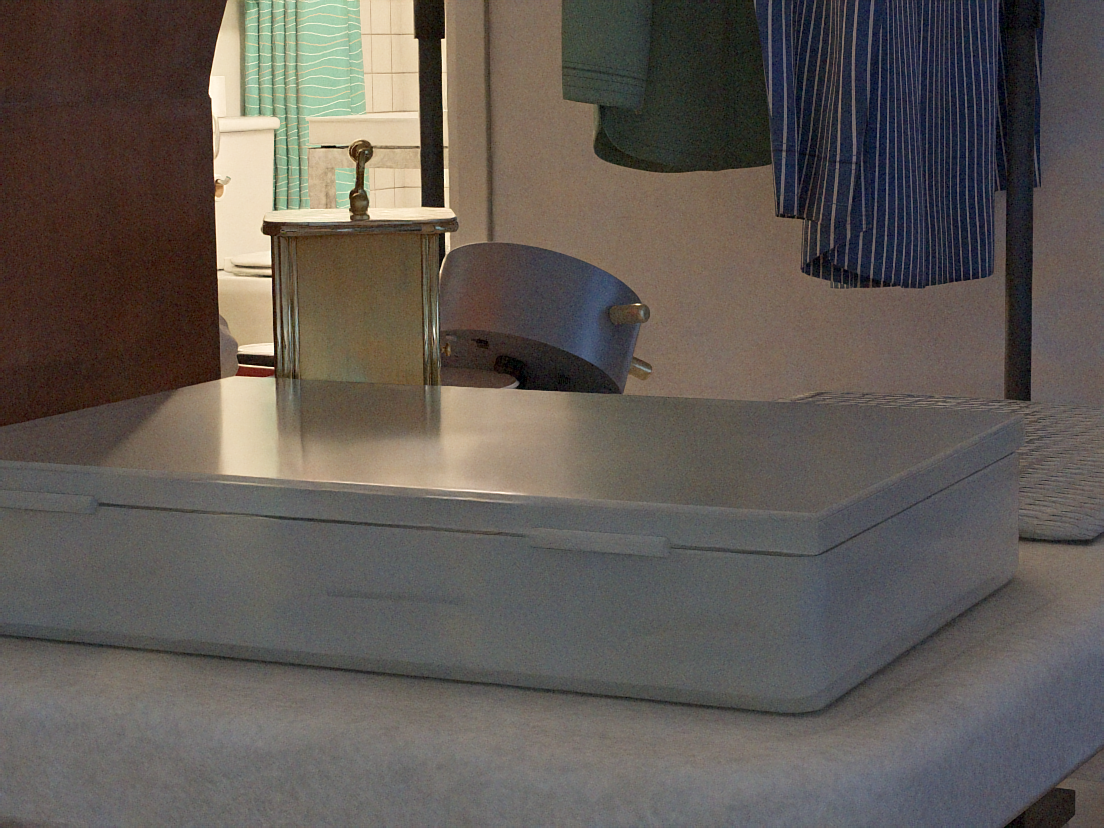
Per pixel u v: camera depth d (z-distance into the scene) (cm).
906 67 254.6
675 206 312.8
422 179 292.4
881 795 64.1
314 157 528.6
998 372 296.9
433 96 290.7
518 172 321.9
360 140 99.1
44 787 72.1
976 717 69.2
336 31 659.8
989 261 273.3
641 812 63.1
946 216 269.8
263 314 616.8
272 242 96.0
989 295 296.2
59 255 99.2
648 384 317.4
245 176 640.6
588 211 318.2
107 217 101.1
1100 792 297.0
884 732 65.8
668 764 63.5
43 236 98.6
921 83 264.8
